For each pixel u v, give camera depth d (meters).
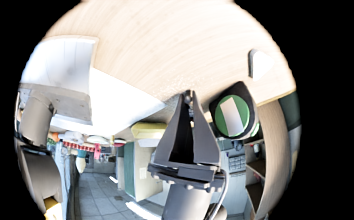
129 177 2.039
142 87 0.093
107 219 1.069
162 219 0.065
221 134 0.099
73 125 0.188
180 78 0.081
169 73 0.076
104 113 0.142
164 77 0.081
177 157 0.086
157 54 0.056
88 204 1.397
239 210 0.686
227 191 1.180
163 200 2.214
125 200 2.399
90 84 0.069
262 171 0.286
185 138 0.099
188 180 0.056
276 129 0.193
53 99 0.052
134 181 1.819
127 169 2.154
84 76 0.053
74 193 1.593
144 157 2.245
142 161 2.158
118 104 0.121
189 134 0.108
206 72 0.070
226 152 1.478
